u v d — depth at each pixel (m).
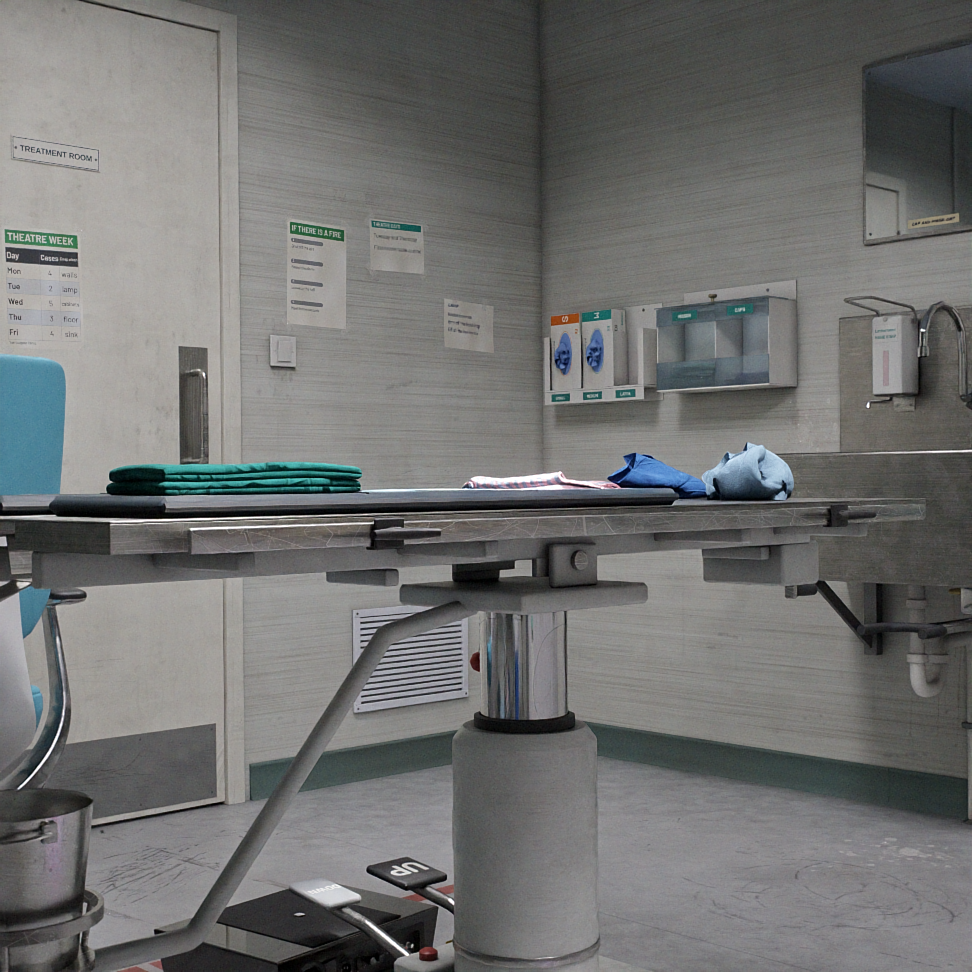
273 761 4.150
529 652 2.095
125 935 2.880
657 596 4.549
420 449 4.532
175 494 1.508
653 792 4.150
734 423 4.330
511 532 1.694
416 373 4.521
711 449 4.392
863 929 2.875
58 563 1.563
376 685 4.398
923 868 3.318
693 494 2.549
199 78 3.997
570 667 4.819
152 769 3.892
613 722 4.685
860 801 4.010
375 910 2.594
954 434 3.798
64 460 3.724
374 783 4.309
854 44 4.025
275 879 3.276
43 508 1.674
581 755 2.089
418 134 4.529
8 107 3.625
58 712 2.399
